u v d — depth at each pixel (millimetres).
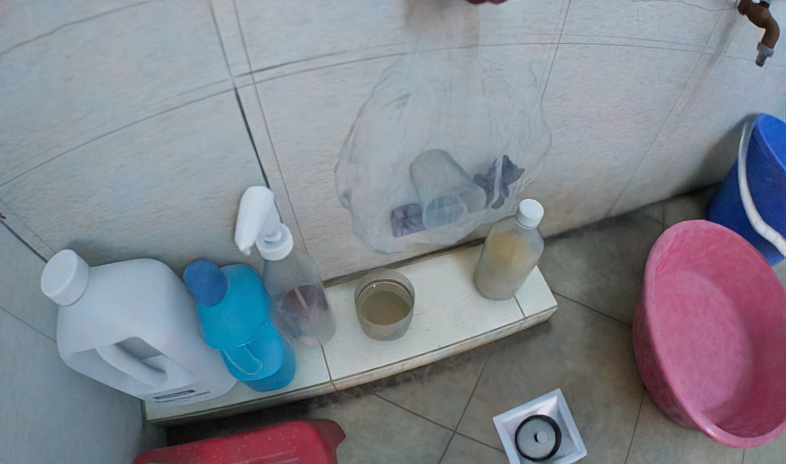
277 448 387
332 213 462
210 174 348
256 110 308
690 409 405
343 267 575
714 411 506
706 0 299
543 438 523
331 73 302
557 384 569
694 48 371
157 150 300
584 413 539
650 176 652
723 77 439
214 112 293
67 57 192
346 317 573
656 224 745
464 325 565
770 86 495
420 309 580
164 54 231
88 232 339
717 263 619
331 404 559
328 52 284
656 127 512
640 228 739
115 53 211
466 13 284
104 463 332
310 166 387
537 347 605
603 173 583
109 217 337
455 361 596
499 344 609
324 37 271
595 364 583
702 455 470
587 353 595
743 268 578
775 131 585
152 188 332
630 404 540
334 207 454
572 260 695
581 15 306
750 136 572
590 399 551
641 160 587
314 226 472
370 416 550
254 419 541
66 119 231
